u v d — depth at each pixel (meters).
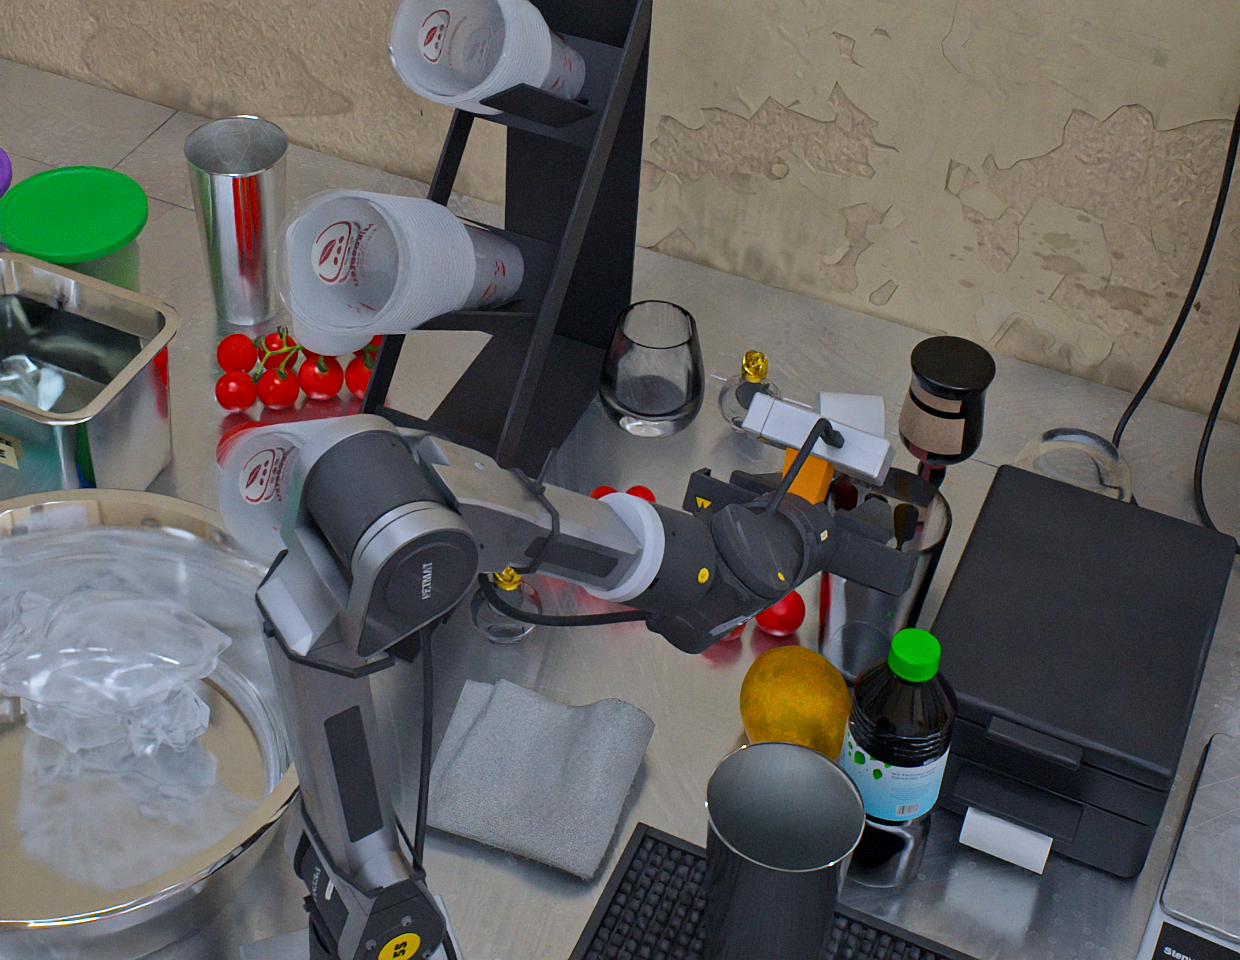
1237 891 1.258
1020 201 1.643
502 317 1.436
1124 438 1.638
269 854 1.324
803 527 1.173
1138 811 1.252
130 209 1.734
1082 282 1.654
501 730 1.375
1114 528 1.393
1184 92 1.521
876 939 1.260
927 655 1.187
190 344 1.753
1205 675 1.434
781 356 1.728
